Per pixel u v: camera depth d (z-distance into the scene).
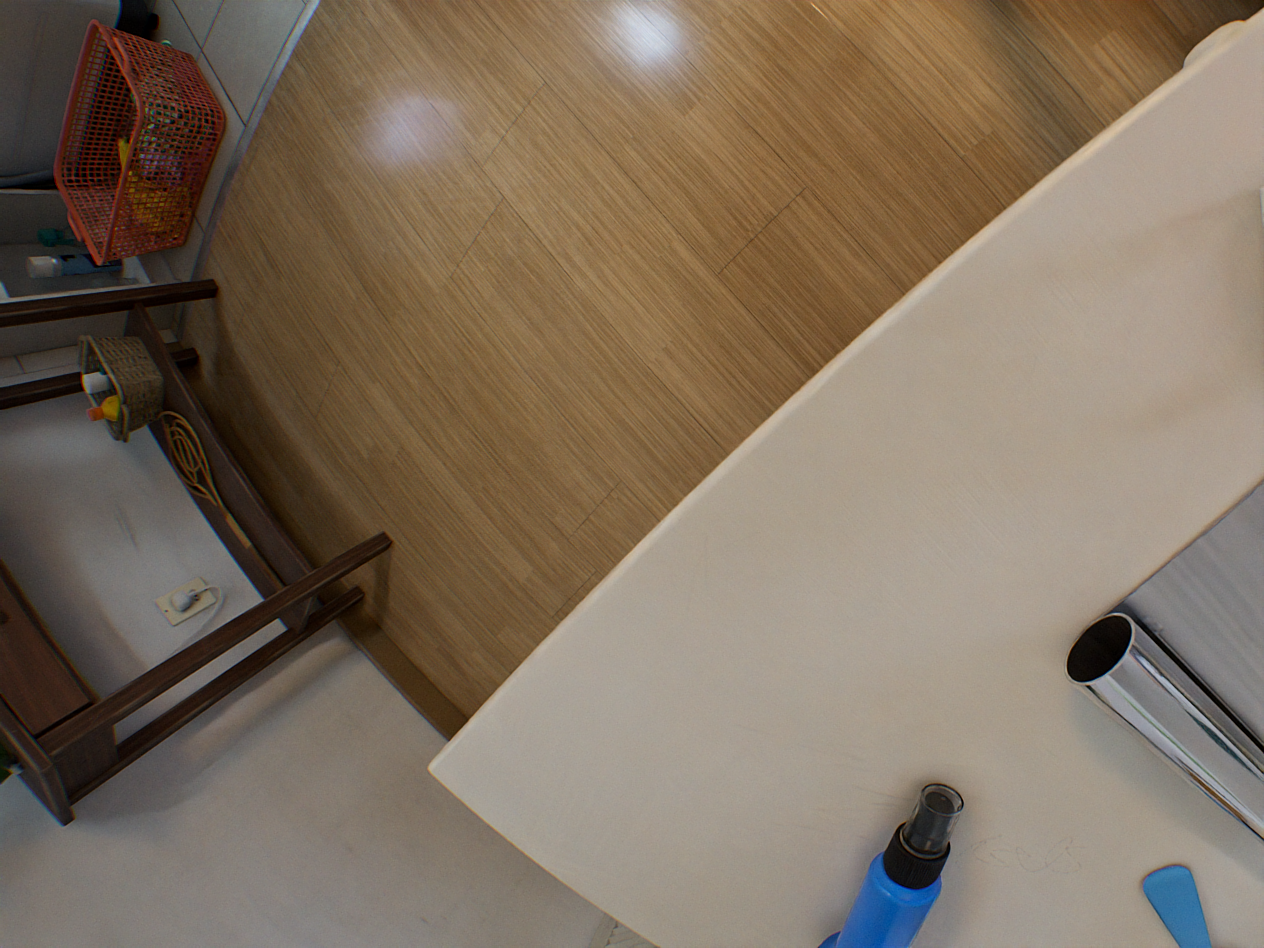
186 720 0.638
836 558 0.179
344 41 0.765
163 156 0.747
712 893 0.241
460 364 0.950
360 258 0.898
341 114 0.811
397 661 1.159
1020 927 0.235
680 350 0.920
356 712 0.999
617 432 0.969
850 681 0.193
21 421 0.575
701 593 0.186
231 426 1.042
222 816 0.627
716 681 0.197
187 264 0.916
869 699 0.195
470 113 0.813
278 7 0.734
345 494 1.062
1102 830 0.211
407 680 1.153
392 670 1.133
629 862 0.239
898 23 0.758
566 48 0.780
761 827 0.221
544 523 1.034
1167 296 0.151
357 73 0.786
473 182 0.850
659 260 0.879
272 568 0.878
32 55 0.515
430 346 0.943
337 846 0.781
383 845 0.863
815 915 0.240
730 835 0.224
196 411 0.789
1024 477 0.168
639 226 0.865
